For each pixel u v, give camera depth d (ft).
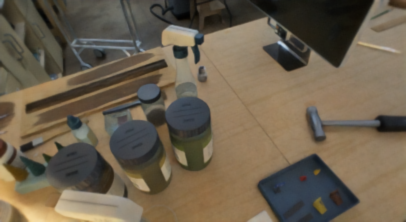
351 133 1.764
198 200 1.522
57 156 1.201
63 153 1.211
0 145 1.557
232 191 1.544
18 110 2.175
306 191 1.499
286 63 2.323
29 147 1.858
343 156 1.648
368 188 1.493
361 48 2.410
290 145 1.736
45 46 6.799
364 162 1.608
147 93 1.698
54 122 1.994
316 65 2.289
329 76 2.177
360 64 2.254
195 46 1.474
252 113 1.957
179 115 1.321
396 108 1.885
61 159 1.188
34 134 1.967
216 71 2.332
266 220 1.369
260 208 1.462
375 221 1.369
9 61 4.431
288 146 1.731
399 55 2.298
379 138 1.720
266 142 1.767
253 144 1.764
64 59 8.634
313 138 1.760
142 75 2.312
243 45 2.584
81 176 1.118
